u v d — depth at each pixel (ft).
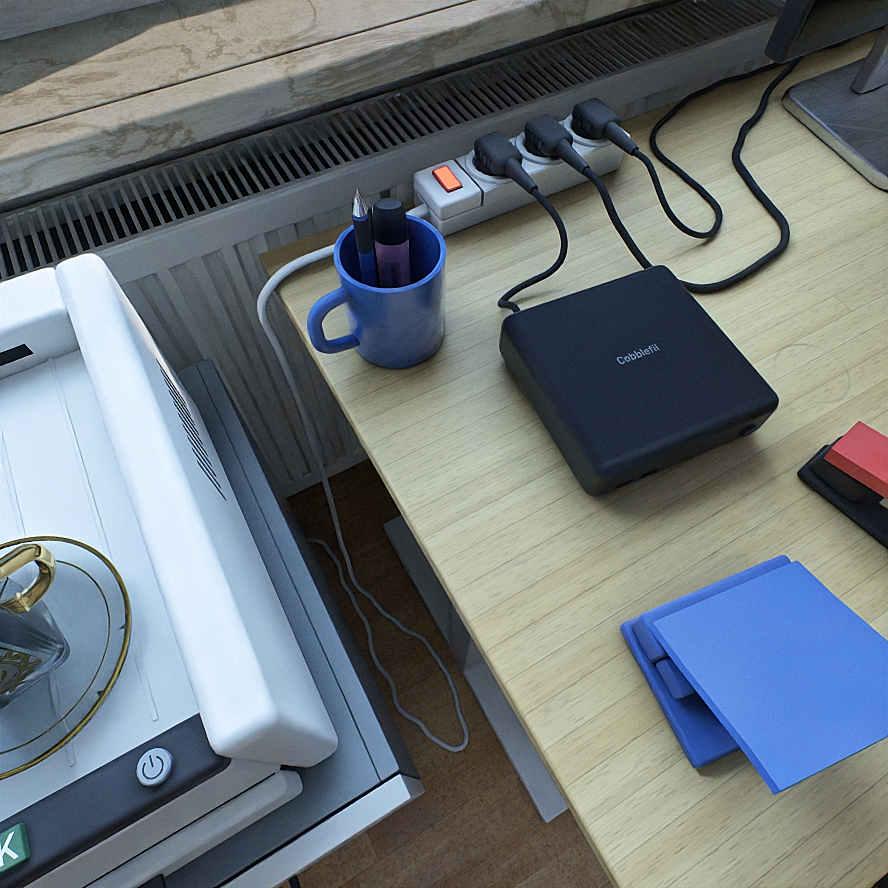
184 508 1.049
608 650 1.225
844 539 1.347
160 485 1.068
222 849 1.380
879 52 2.030
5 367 1.317
